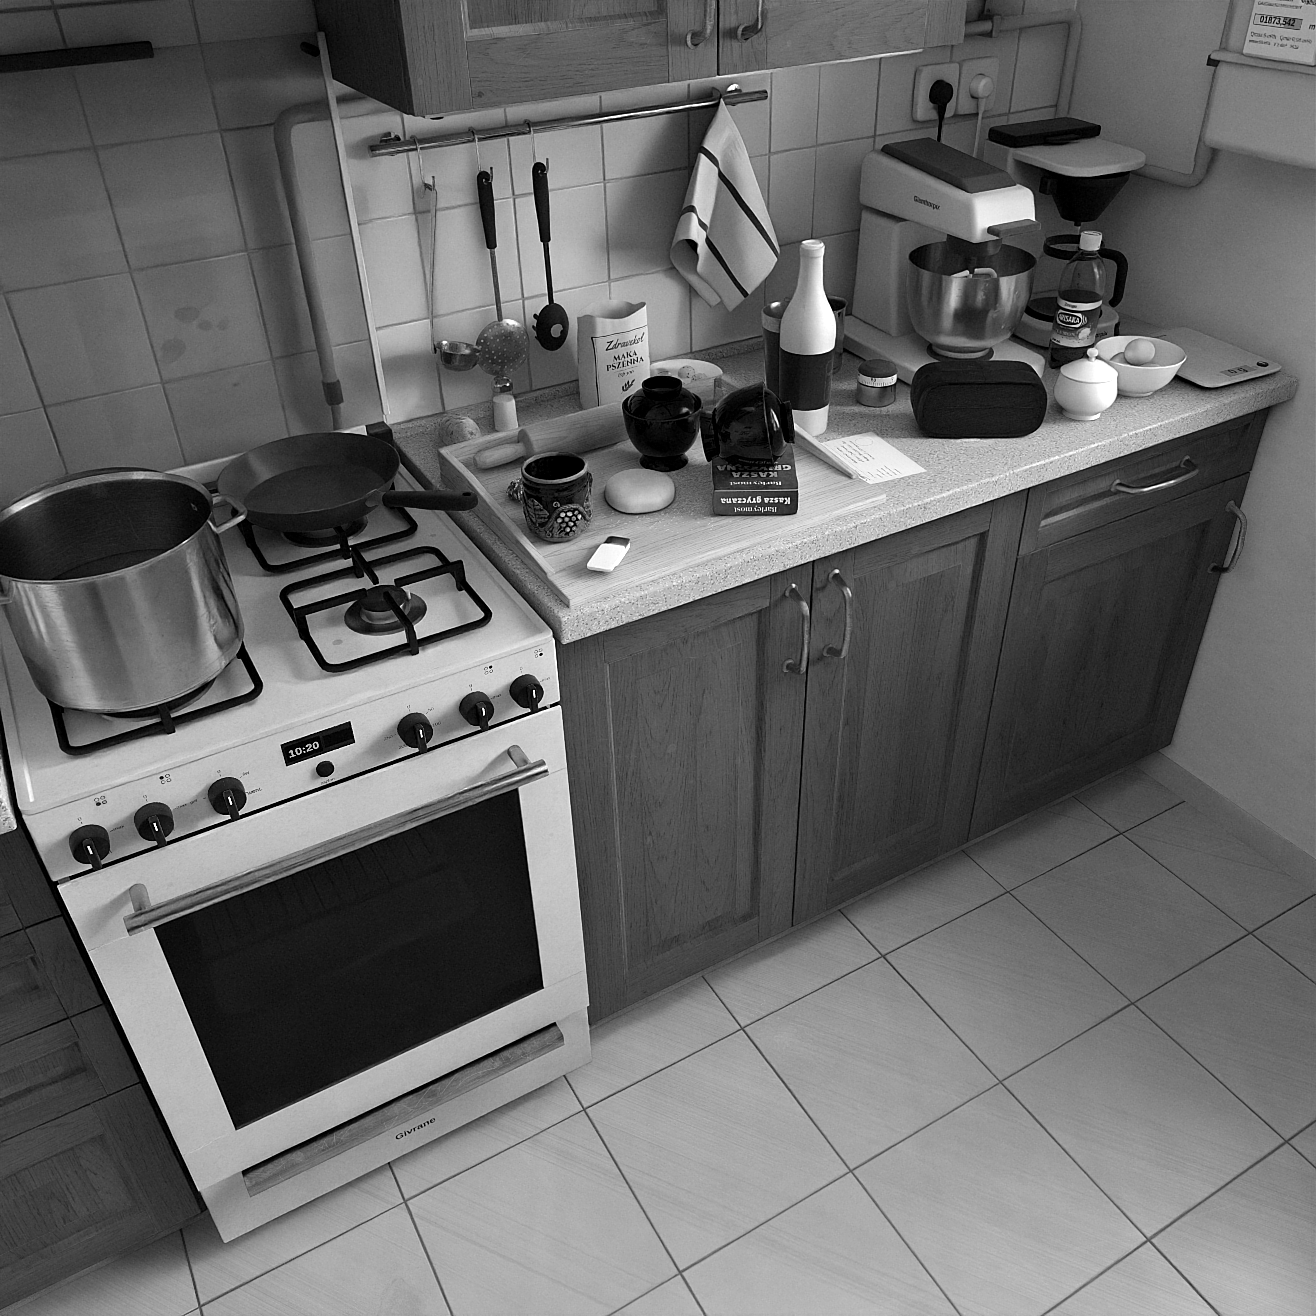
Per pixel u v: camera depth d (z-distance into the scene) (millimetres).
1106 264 2207
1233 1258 1667
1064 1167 1785
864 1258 1681
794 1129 1849
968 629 1883
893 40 1561
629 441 1764
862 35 1534
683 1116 1872
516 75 1339
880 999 2047
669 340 2008
